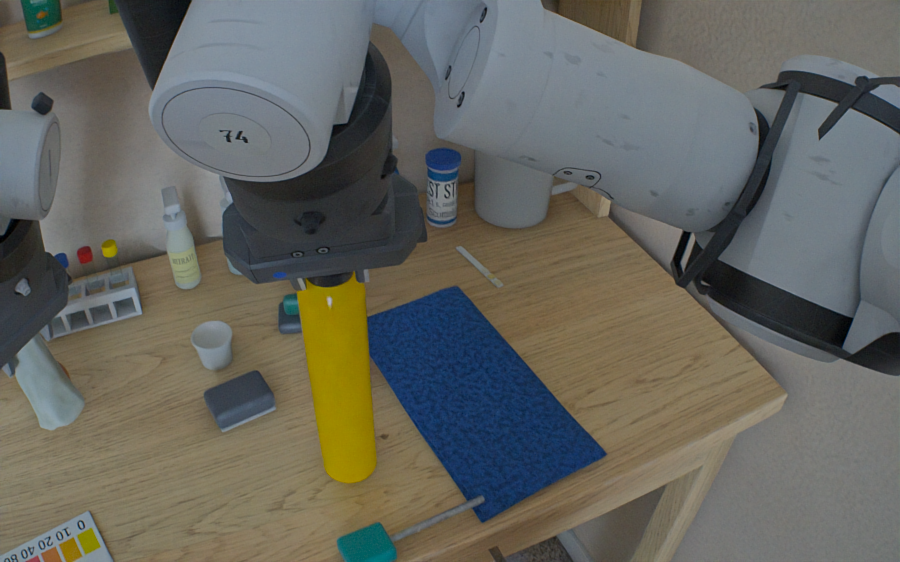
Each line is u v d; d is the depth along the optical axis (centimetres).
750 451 82.0
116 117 74.4
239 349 73.9
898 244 24.6
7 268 39.0
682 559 101.0
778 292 28.1
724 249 30.9
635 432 66.9
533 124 26.2
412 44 30.4
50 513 55.2
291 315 76.4
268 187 29.7
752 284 29.0
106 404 66.3
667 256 89.9
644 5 80.2
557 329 78.3
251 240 37.3
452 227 93.0
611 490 63.3
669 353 75.8
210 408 64.6
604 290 84.0
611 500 71.6
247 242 38.2
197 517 57.1
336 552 55.6
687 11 73.7
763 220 28.8
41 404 55.7
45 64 52.0
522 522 59.1
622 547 118.4
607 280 85.5
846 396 65.4
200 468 61.3
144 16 23.5
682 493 84.1
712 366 74.3
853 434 65.1
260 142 23.0
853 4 52.6
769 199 28.6
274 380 70.7
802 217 27.4
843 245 26.8
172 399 67.7
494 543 59.3
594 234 93.1
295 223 32.7
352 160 29.7
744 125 28.0
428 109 93.5
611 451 65.1
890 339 25.8
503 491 60.5
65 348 72.2
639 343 76.9
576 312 80.7
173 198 73.0
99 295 73.6
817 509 71.8
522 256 88.6
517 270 86.4
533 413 68.0
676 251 35.2
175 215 72.8
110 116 73.9
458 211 96.0
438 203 90.4
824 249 27.0
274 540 56.1
